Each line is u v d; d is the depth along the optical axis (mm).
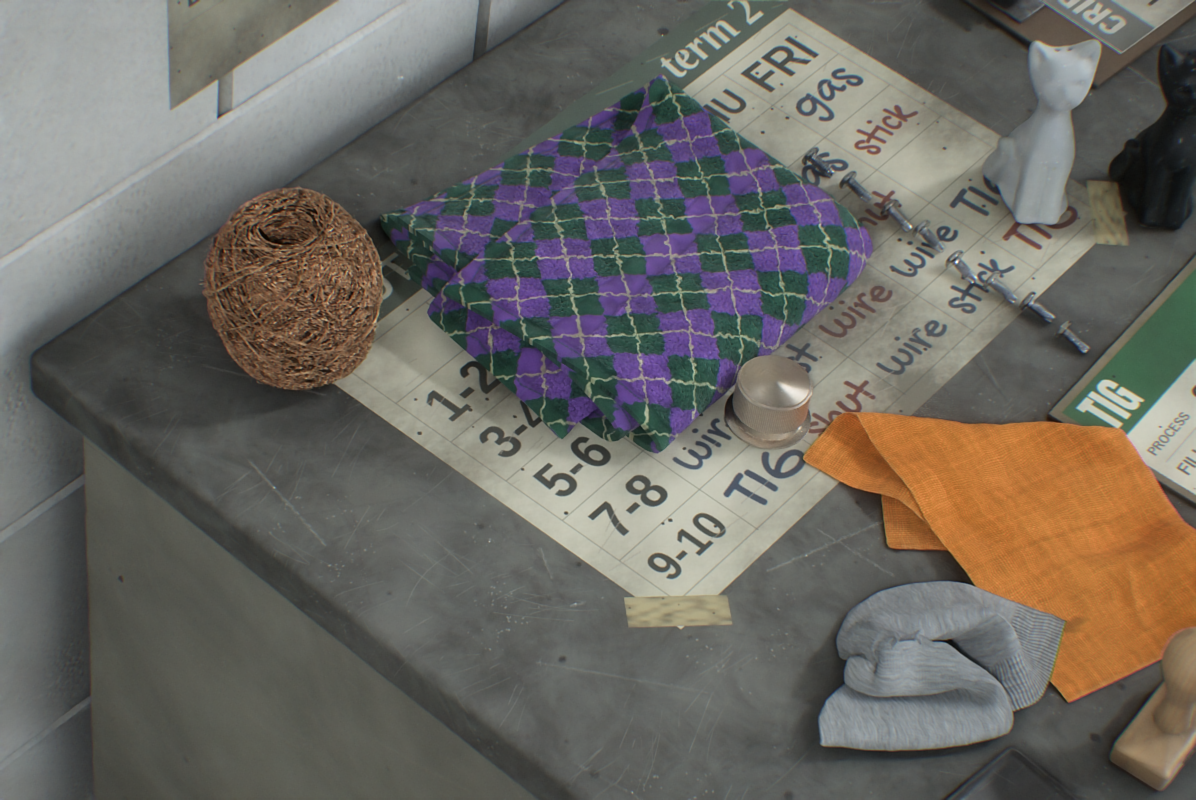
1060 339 1600
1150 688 1450
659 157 1611
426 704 1426
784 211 1588
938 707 1417
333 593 1436
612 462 1507
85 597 1735
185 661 1618
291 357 1484
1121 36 1765
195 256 1571
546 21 1724
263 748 1610
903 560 1487
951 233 1644
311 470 1483
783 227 1581
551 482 1494
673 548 1475
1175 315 1618
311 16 1568
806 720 1415
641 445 1514
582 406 1506
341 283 1478
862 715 1407
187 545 1545
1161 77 1605
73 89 1445
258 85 1572
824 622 1456
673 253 1564
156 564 1581
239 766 1642
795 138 1680
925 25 1759
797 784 1390
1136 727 1412
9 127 1423
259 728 1601
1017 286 1622
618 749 1393
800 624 1453
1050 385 1577
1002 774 1403
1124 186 1677
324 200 1502
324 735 1554
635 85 1695
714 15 1742
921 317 1598
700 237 1574
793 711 1418
